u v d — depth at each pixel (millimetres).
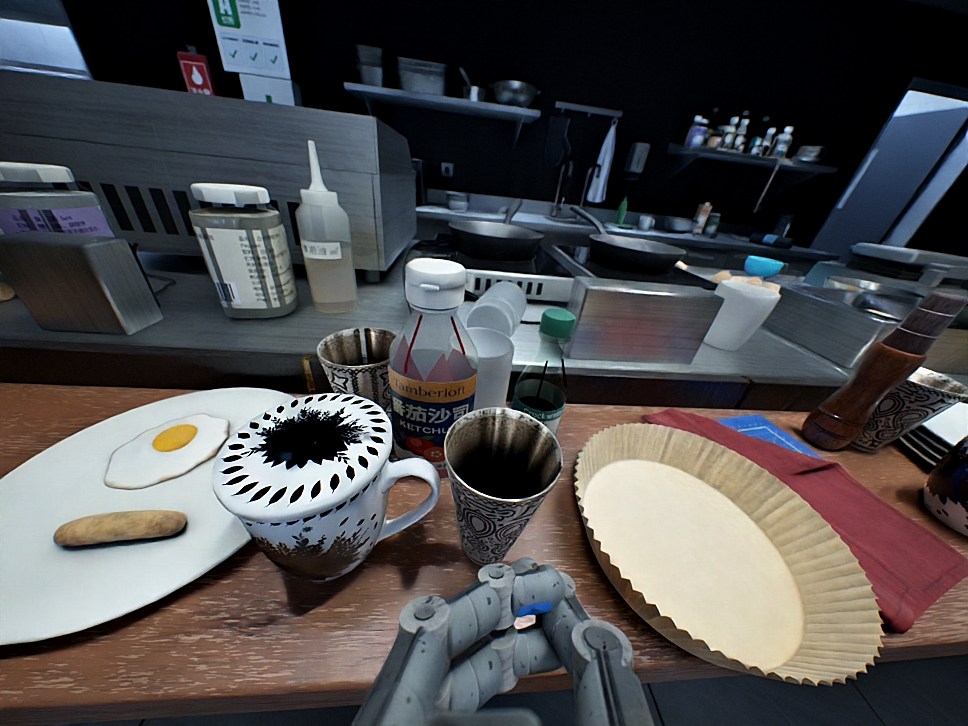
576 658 84
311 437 173
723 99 2167
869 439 381
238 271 386
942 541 283
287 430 176
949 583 251
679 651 197
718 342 499
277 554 162
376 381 267
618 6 1884
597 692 72
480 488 247
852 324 482
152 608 188
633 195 2455
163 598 193
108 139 441
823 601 214
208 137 449
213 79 1912
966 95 2295
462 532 214
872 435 377
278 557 164
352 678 171
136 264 359
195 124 440
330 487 151
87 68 1852
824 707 781
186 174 470
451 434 200
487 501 161
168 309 424
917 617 226
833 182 2508
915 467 374
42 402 320
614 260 673
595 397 415
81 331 350
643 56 2016
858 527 286
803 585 231
